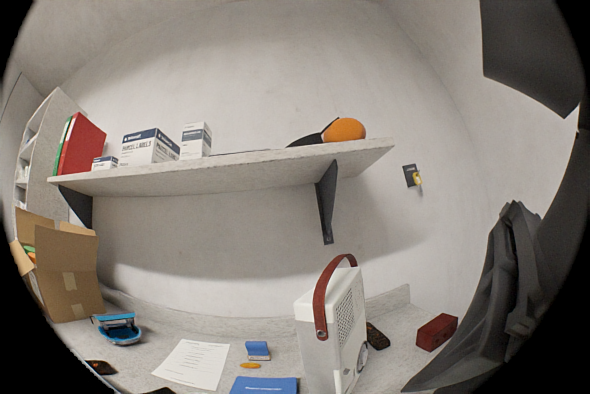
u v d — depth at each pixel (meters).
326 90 0.656
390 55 0.778
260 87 0.652
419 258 0.431
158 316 0.297
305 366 0.121
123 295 0.297
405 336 0.209
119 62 0.767
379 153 0.351
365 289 0.402
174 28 0.867
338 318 0.147
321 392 0.089
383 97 0.659
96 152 0.464
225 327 0.319
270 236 0.461
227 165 0.298
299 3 0.964
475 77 0.516
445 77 0.710
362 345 0.174
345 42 0.790
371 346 0.218
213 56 0.726
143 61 0.743
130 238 0.413
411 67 0.756
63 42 0.457
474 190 0.516
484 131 0.524
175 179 0.332
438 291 0.374
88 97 0.659
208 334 0.301
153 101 0.626
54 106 0.314
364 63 0.733
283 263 0.433
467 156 0.576
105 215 0.427
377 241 0.458
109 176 0.273
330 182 0.384
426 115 0.640
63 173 0.267
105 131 0.565
